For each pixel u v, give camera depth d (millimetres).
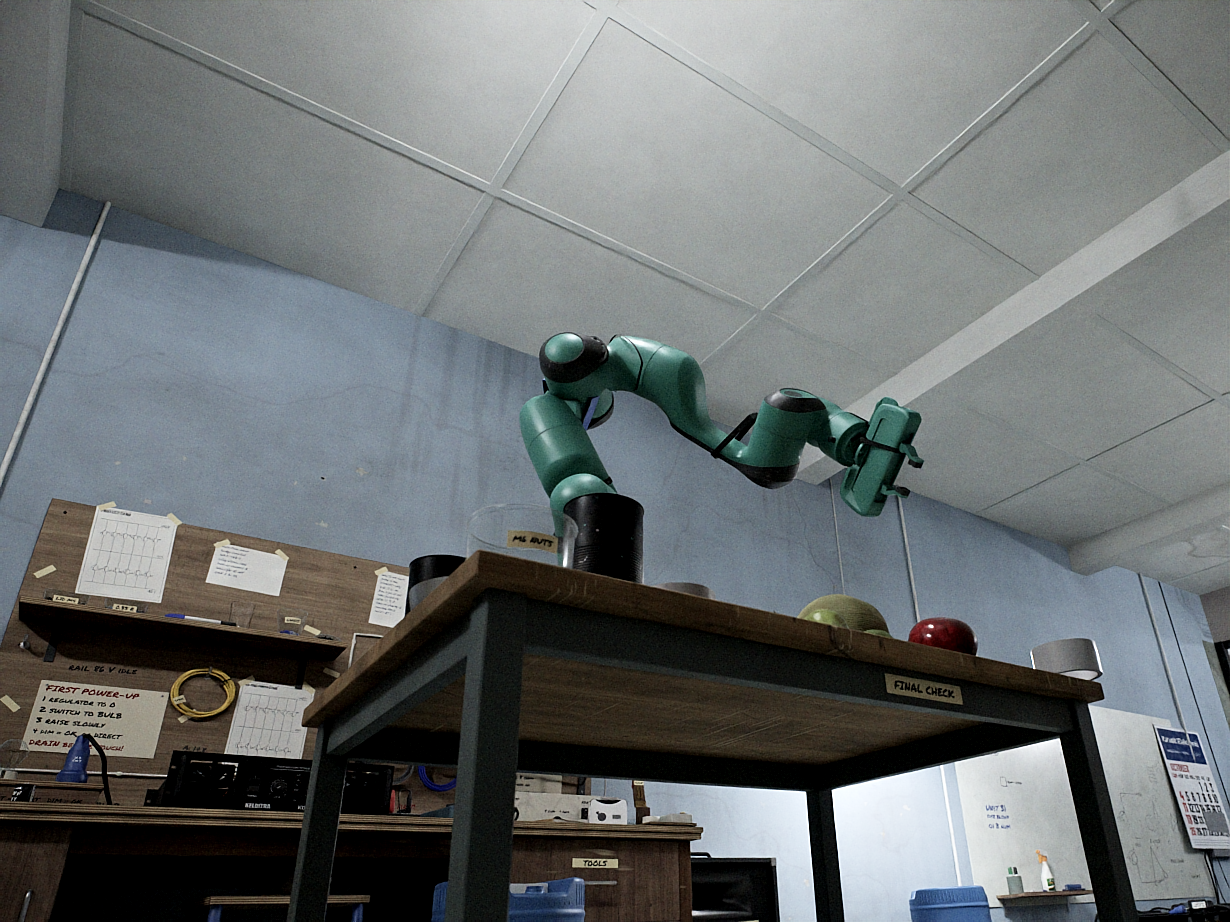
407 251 3369
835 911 1510
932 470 5222
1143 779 5774
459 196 3134
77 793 1953
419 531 3318
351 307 3525
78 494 2666
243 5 2456
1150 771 5870
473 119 2842
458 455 3557
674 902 2553
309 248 3327
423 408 3544
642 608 805
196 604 2730
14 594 2468
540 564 755
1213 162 3137
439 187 3092
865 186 3187
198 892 2455
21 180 2726
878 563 4965
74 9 2428
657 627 837
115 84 2656
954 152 3062
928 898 3753
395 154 2952
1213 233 3211
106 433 2783
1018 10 2587
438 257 3408
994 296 3787
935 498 5568
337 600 3006
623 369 1533
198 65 2615
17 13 2238
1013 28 2640
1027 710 1156
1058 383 4431
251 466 3025
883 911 3966
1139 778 5749
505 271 3499
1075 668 1182
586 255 3441
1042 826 4914
